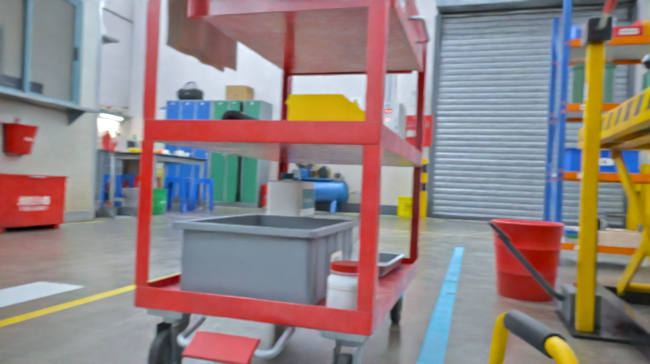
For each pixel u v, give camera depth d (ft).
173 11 3.913
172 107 28.672
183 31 3.817
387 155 3.640
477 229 18.710
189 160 22.960
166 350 3.244
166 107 28.772
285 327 4.653
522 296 6.341
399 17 3.361
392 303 3.538
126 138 28.987
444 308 5.700
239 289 3.185
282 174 4.771
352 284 2.953
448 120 25.659
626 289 6.308
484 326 5.015
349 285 2.952
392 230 16.409
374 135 2.838
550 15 24.540
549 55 24.495
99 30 15.103
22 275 6.551
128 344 3.998
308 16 3.455
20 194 11.327
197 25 3.976
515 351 4.263
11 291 5.636
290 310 2.959
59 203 12.383
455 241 13.670
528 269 5.467
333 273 3.026
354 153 3.586
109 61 29.467
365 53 4.327
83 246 9.475
